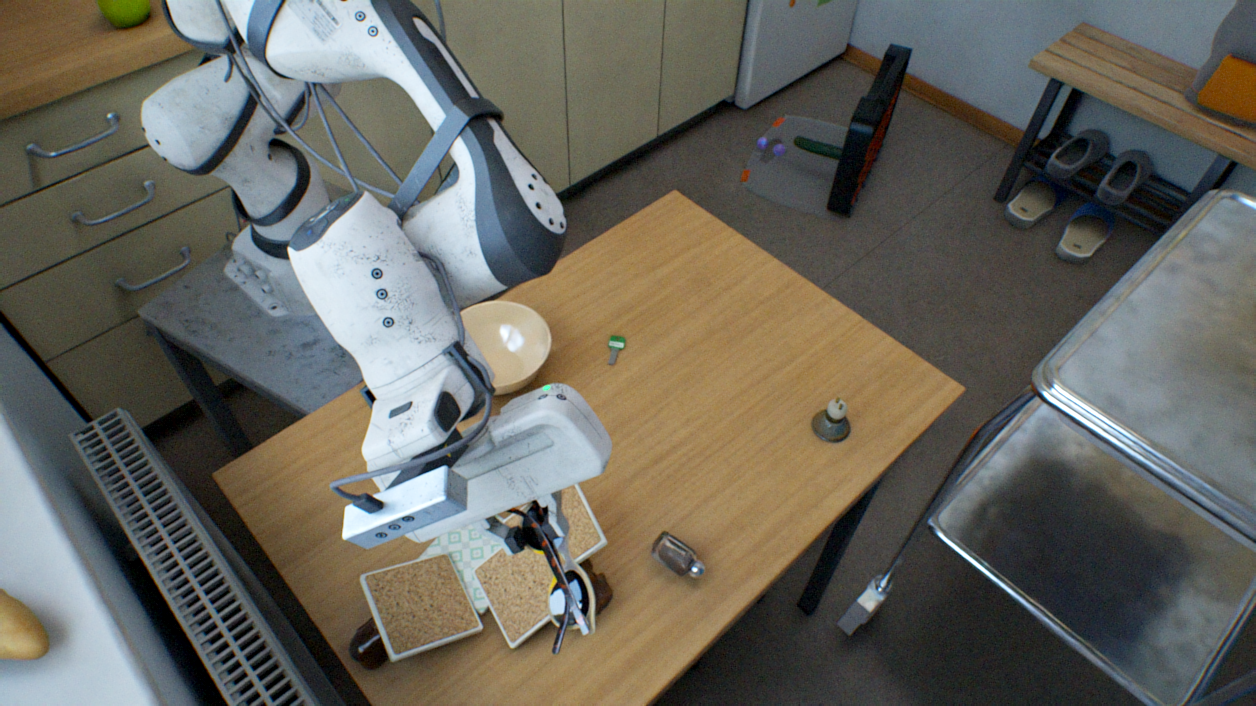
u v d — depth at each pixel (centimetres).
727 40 245.8
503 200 62.8
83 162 138.8
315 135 166.8
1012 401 111.6
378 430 59.8
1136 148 241.2
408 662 85.2
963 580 171.1
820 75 291.3
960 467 123.0
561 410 62.8
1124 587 130.9
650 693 83.6
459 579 89.5
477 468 66.5
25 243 139.9
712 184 251.9
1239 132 197.6
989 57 260.0
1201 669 122.3
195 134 95.6
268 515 95.7
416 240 65.7
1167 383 107.7
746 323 115.9
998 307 220.9
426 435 57.4
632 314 116.7
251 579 125.5
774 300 118.9
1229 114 197.2
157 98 95.0
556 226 65.7
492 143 64.2
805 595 161.9
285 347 120.5
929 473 187.5
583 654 86.0
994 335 214.5
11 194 133.9
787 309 117.8
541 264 65.8
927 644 162.5
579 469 64.6
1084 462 145.7
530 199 63.9
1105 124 244.2
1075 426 114.3
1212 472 99.1
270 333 122.2
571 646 86.5
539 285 120.0
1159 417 104.2
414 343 60.7
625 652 86.2
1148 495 141.7
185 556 95.1
